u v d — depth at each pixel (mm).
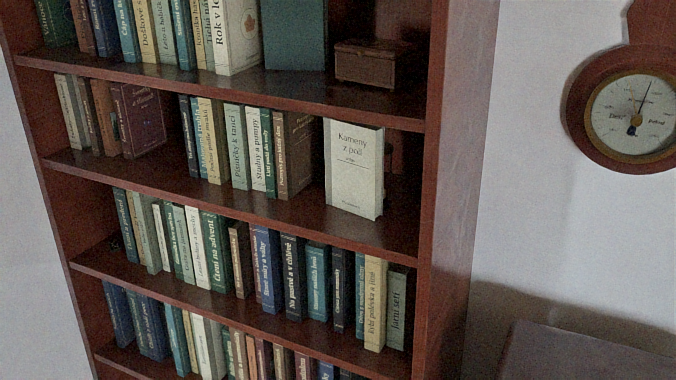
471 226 1069
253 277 1236
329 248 1099
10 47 1136
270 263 1120
